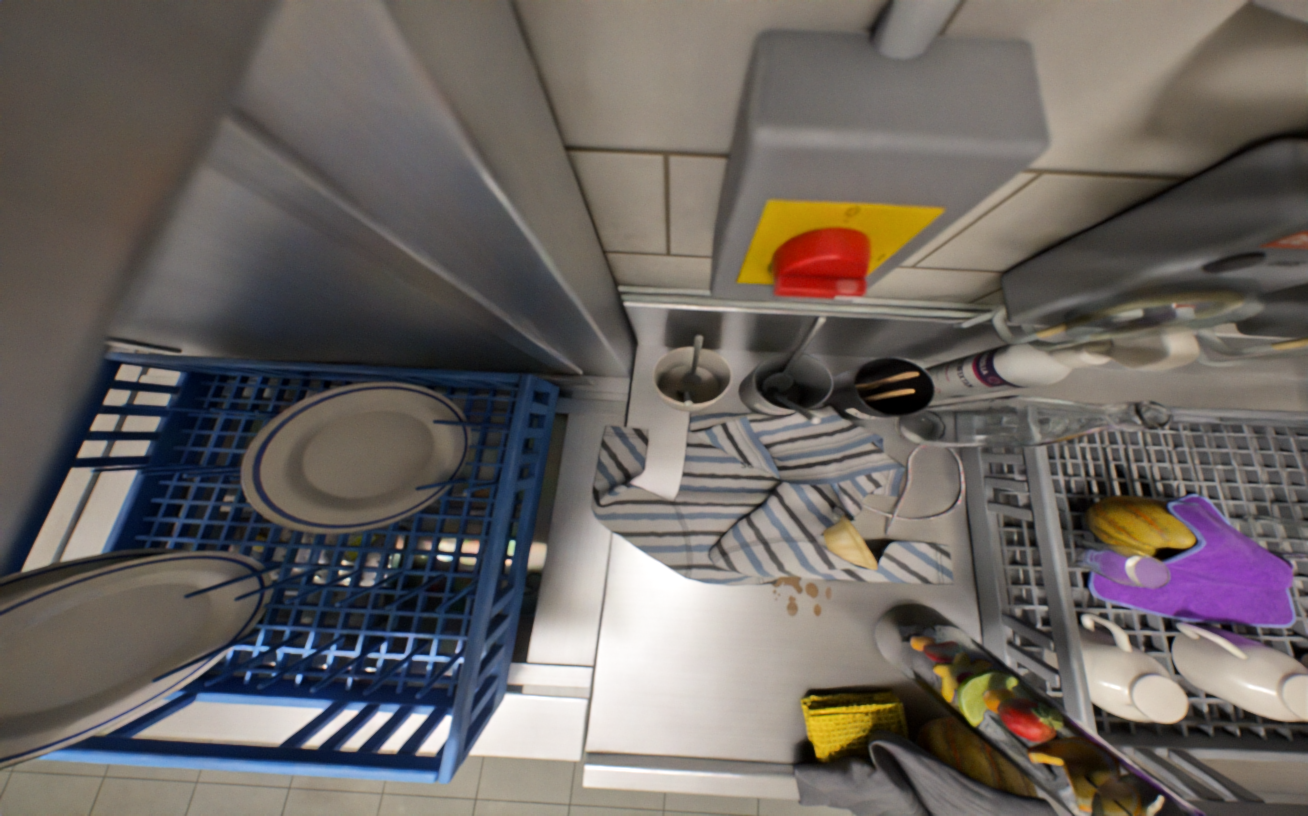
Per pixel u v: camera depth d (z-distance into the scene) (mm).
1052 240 232
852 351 463
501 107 114
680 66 136
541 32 127
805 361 405
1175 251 173
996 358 349
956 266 270
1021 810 289
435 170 112
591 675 397
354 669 385
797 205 136
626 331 409
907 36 108
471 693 314
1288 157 144
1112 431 455
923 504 442
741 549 402
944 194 128
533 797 1069
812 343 437
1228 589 407
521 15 122
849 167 118
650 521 433
